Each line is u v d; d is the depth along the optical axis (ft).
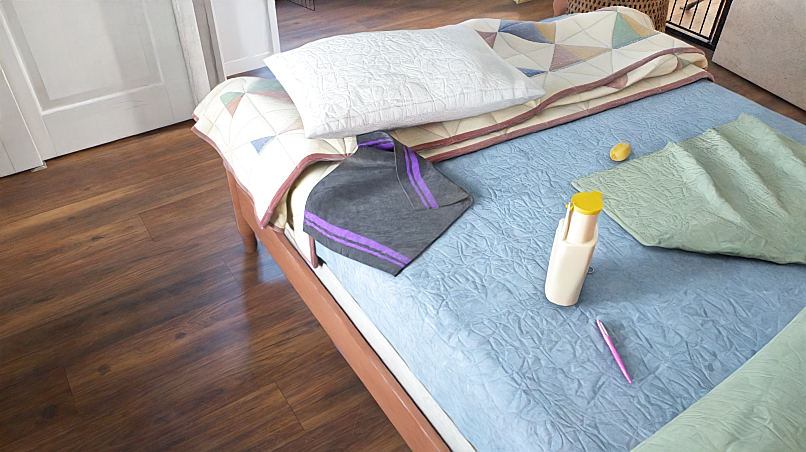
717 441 2.913
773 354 3.395
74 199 8.212
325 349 6.373
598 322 3.998
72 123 8.742
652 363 3.788
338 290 5.303
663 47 6.596
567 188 5.130
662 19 9.296
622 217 4.809
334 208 4.891
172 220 7.903
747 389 3.157
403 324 4.285
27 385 6.016
